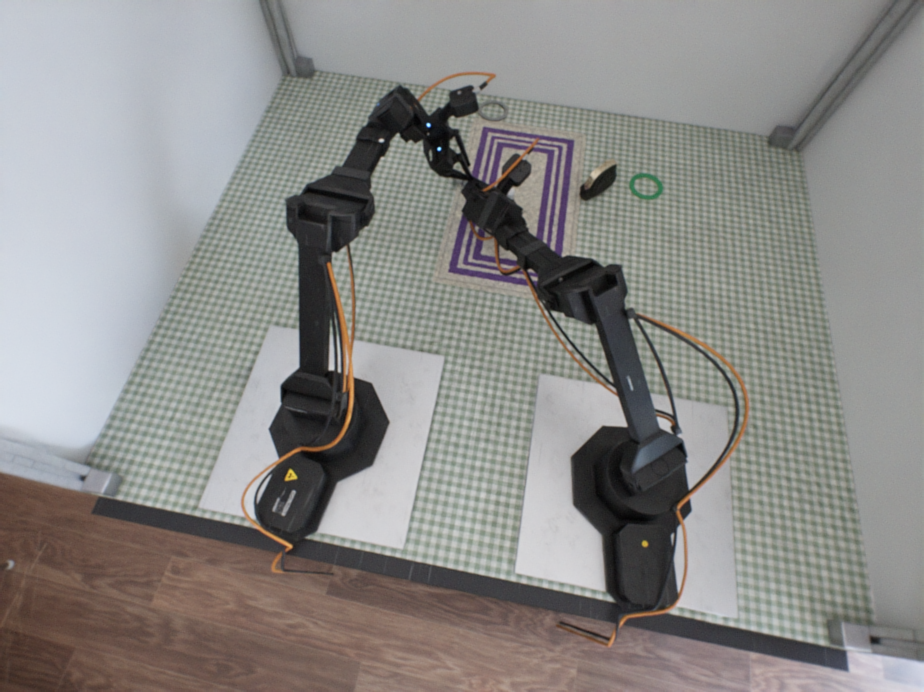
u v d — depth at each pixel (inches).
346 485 34.28
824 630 31.38
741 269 43.16
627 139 49.68
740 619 31.55
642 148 49.19
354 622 59.47
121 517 33.56
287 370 37.86
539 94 50.91
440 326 40.18
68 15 27.92
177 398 37.13
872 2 38.62
